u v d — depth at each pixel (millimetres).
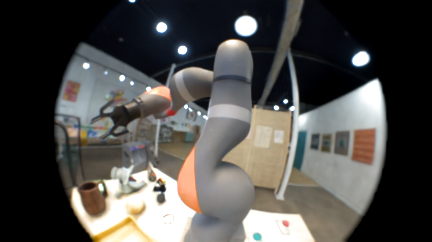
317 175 1892
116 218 160
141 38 1394
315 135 2409
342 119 1186
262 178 1764
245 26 922
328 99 2733
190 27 1413
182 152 4176
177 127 7045
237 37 1681
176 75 256
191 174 177
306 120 3114
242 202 160
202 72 268
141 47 1753
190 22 1259
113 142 2445
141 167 1413
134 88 3228
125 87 2754
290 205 1152
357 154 640
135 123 3688
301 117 3563
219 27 1428
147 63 2695
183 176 186
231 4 791
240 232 210
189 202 165
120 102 2681
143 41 1535
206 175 173
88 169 675
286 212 997
